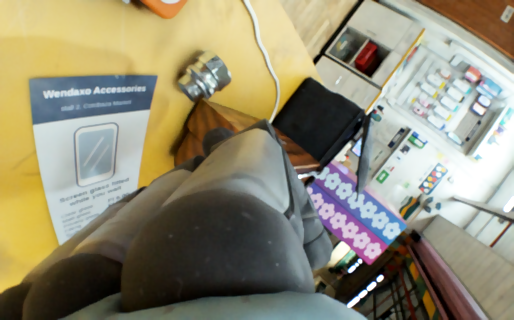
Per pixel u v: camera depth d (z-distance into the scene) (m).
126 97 0.178
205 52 0.197
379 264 7.625
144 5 0.122
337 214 0.605
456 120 2.445
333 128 0.388
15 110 0.114
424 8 2.077
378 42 2.423
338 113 0.385
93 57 0.137
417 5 2.106
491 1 1.738
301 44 0.329
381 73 2.401
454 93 2.404
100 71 0.148
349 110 0.380
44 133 0.139
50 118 0.137
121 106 0.180
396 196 2.741
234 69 0.261
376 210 0.569
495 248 1.670
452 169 2.479
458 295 1.283
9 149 0.123
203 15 0.182
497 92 2.054
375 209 0.570
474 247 1.467
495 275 1.076
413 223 2.645
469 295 1.252
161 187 0.064
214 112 0.237
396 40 2.327
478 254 1.367
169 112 0.230
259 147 0.051
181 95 0.228
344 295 7.762
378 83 2.416
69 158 0.169
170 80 0.205
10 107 0.110
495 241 1.652
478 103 2.330
